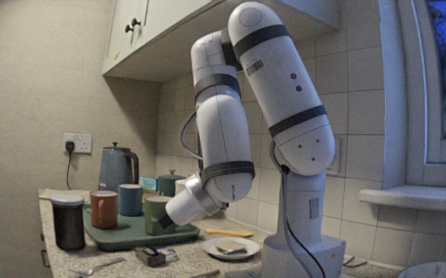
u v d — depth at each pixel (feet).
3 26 3.453
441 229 1.515
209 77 1.703
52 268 1.540
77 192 4.074
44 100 4.061
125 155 3.994
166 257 2.016
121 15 4.052
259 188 3.038
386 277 1.651
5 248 3.462
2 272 3.312
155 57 3.547
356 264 1.927
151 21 2.902
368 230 2.030
